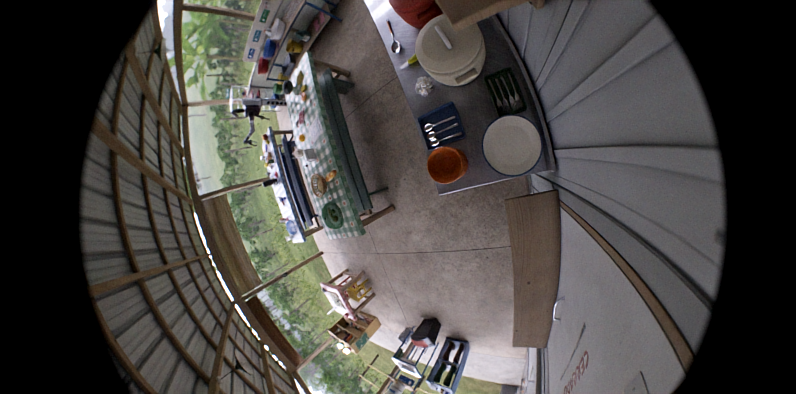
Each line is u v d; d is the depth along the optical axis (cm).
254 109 193.6
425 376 385.3
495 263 175.3
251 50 157.7
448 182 68.4
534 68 38.3
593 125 21.1
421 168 189.3
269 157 267.3
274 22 127.9
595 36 8.8
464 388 307.7
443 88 71.5
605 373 13.6
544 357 77.1
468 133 73.8
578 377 24.6
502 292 180.0
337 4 153.0
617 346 13.2
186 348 56.1
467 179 82.2
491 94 60.8
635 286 12.5
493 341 210.3
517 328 85.9
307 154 165.2
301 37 171.8
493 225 164.3
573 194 41.6
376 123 200.6
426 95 76.4
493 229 165.6
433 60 50.5
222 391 59.6
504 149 56.9
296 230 285.7
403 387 198.8
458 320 235.6
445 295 232.8
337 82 176.2
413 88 79.4
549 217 61.2
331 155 157.0
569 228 48.2
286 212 290.8
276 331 272.2
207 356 76.7
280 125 355.9
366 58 172.0
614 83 10.5
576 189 38.5
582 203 35.3
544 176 75.1
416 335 240.6
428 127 82.9
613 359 13.0
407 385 194.8
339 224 178.0
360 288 344.0
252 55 168.6
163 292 59.8
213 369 68.0
